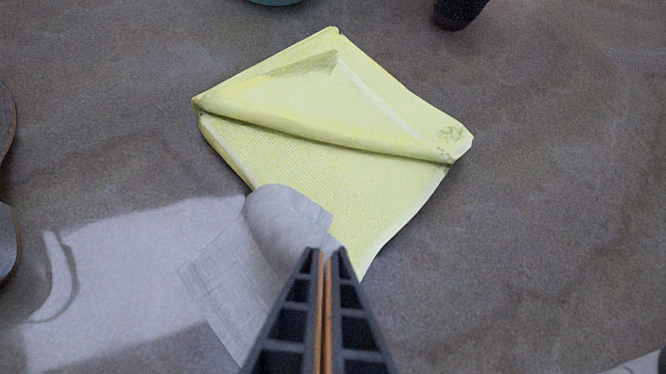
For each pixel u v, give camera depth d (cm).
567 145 39.2
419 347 27.5
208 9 42.4
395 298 29.1
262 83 32.4
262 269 28.6
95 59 36.8
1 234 25.3
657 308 31.5
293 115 31.3
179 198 30.8
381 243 28.4
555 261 32.4
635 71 46.8
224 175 32.4
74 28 38.4
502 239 32.8
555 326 29.6
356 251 27.9
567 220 34.6
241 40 40.6
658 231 35.3
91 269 27.3
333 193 30.0
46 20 38.4
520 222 33.9
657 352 9.0
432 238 32.0
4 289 25.9
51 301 25.9
